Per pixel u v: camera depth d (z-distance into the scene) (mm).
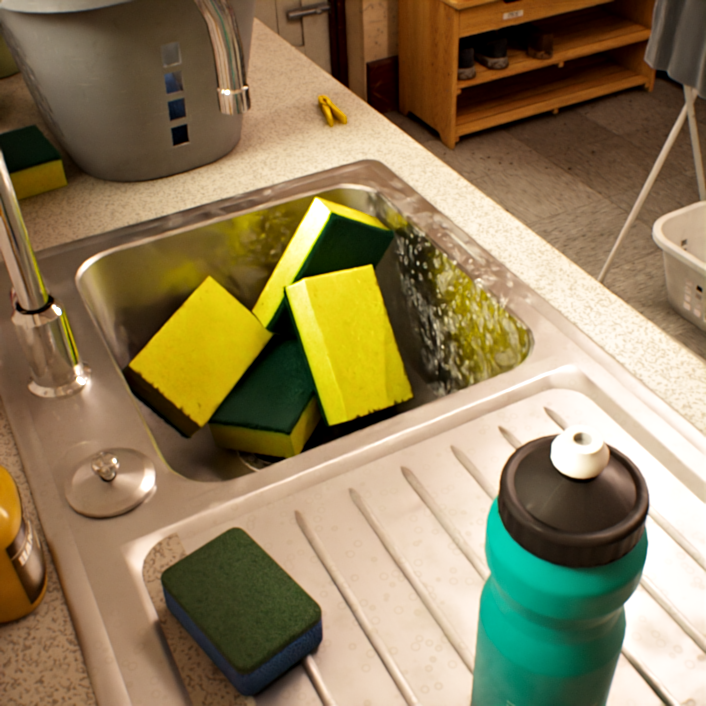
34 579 583
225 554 587
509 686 448
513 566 395
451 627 576
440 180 1020
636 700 536
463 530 639
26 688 553
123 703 539
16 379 776
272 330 980
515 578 395
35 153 1024
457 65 2834
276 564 581
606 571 385
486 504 657
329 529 645
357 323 932
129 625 582
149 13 901
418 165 1050
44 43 903
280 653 541
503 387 744
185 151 1037
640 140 3011
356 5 3043
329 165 1058
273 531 645
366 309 944
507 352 847
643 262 2461
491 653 448
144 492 664
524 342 814
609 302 832
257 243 1008
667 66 1914
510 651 432
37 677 559
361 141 1102
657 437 694
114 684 549
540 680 431
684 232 2288
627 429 708
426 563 619
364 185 1014
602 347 783
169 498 665
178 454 939
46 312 713
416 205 975
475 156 2969
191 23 932
